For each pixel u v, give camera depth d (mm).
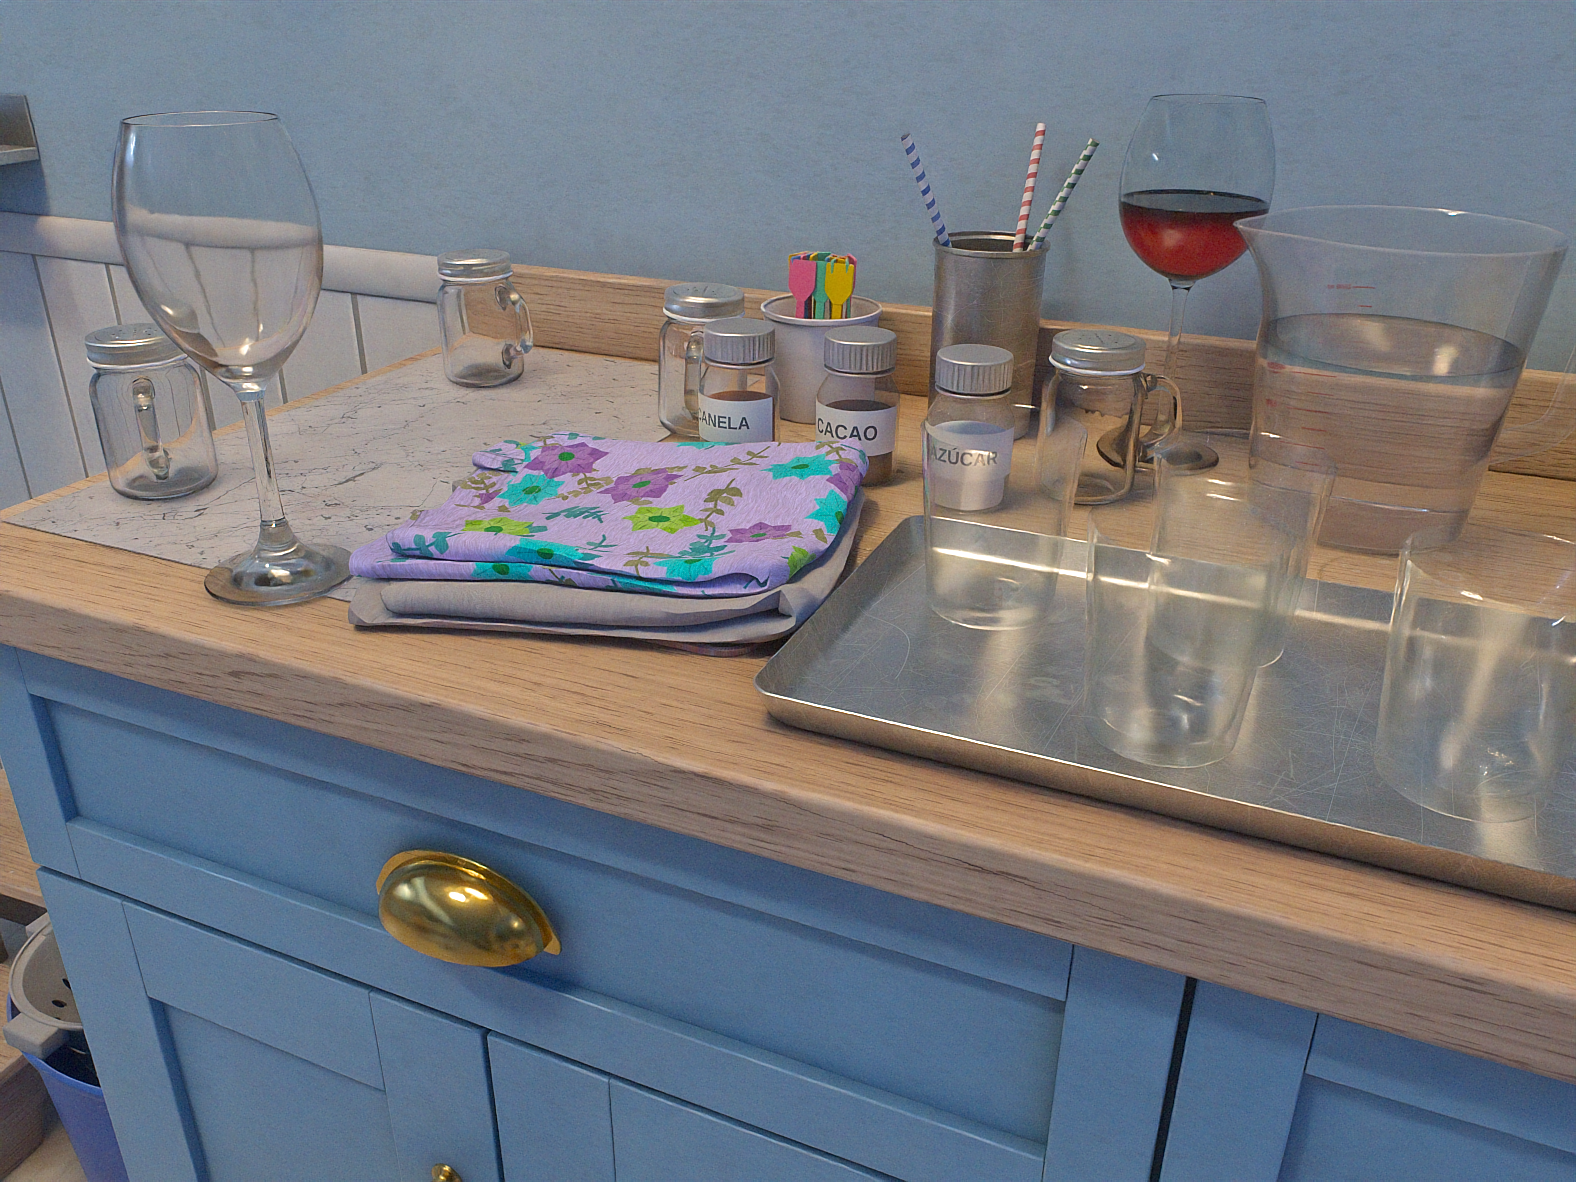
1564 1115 414
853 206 895
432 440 808
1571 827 445
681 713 513
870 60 851
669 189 947
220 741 627
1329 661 553
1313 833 425
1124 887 423
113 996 770
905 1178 552
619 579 574
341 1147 747
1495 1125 425
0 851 1401
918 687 530
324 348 1140
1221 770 476
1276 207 787
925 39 832
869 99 862
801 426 842
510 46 954
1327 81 749
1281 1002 440
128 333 690
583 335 996
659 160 941
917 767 479
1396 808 455
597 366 963
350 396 891
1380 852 418
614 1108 615
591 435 759
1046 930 443
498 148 992
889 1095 544
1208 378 817
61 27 1122
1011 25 807
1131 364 682
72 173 1186
